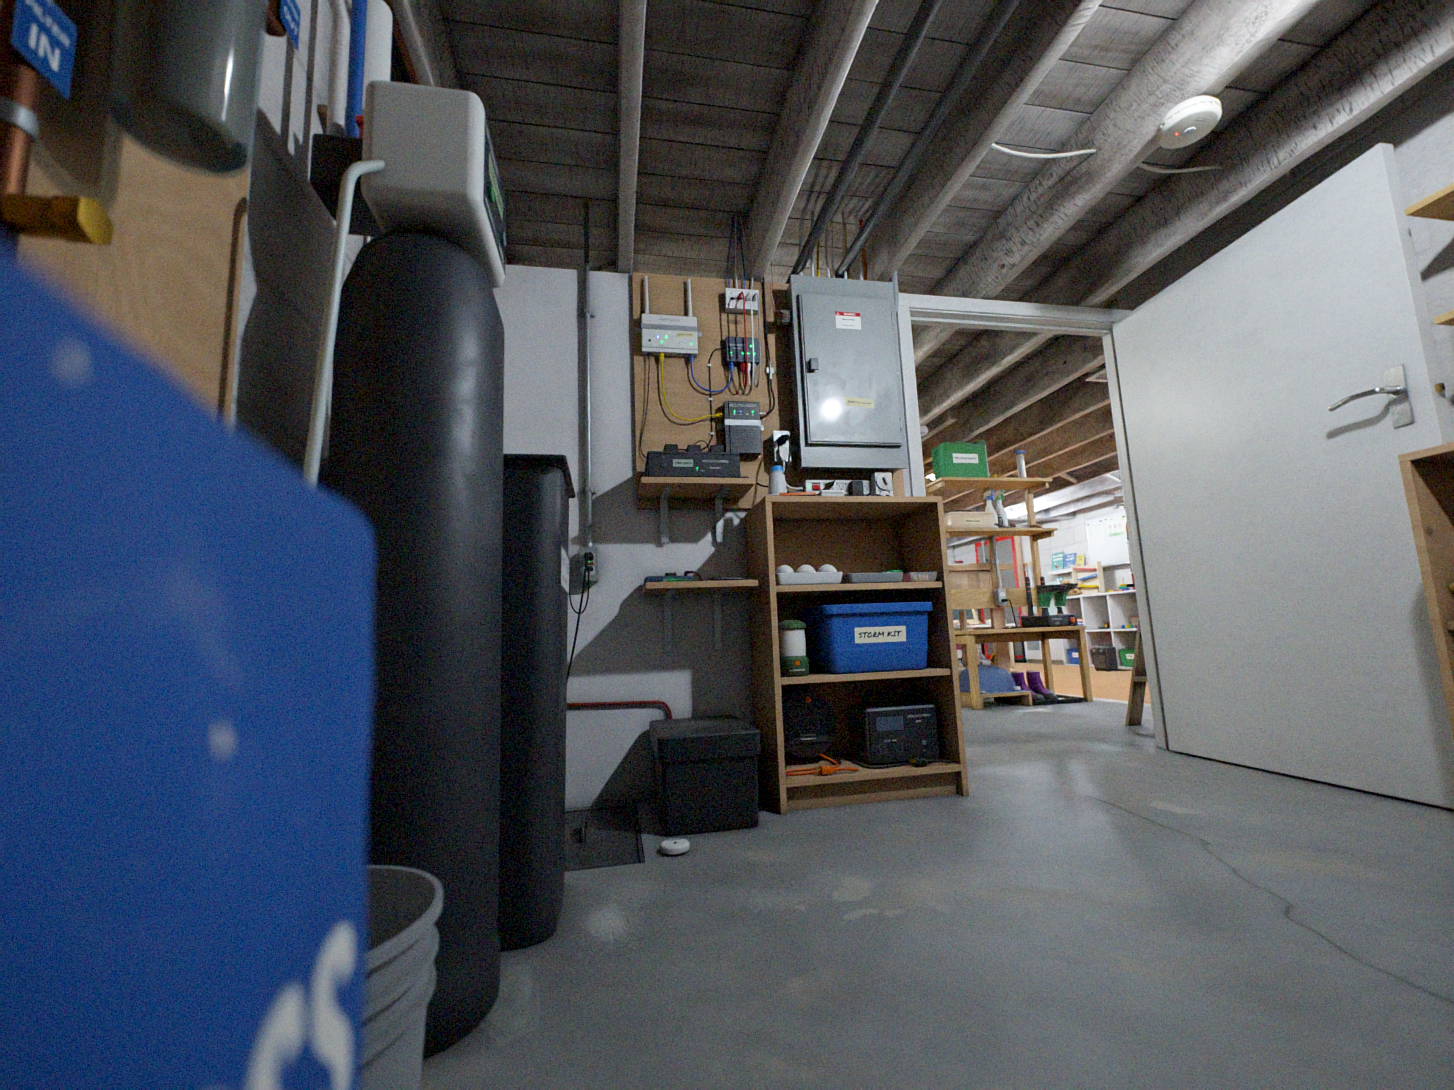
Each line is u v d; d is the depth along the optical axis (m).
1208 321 2.040
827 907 1.083
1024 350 2.802
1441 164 1.590
